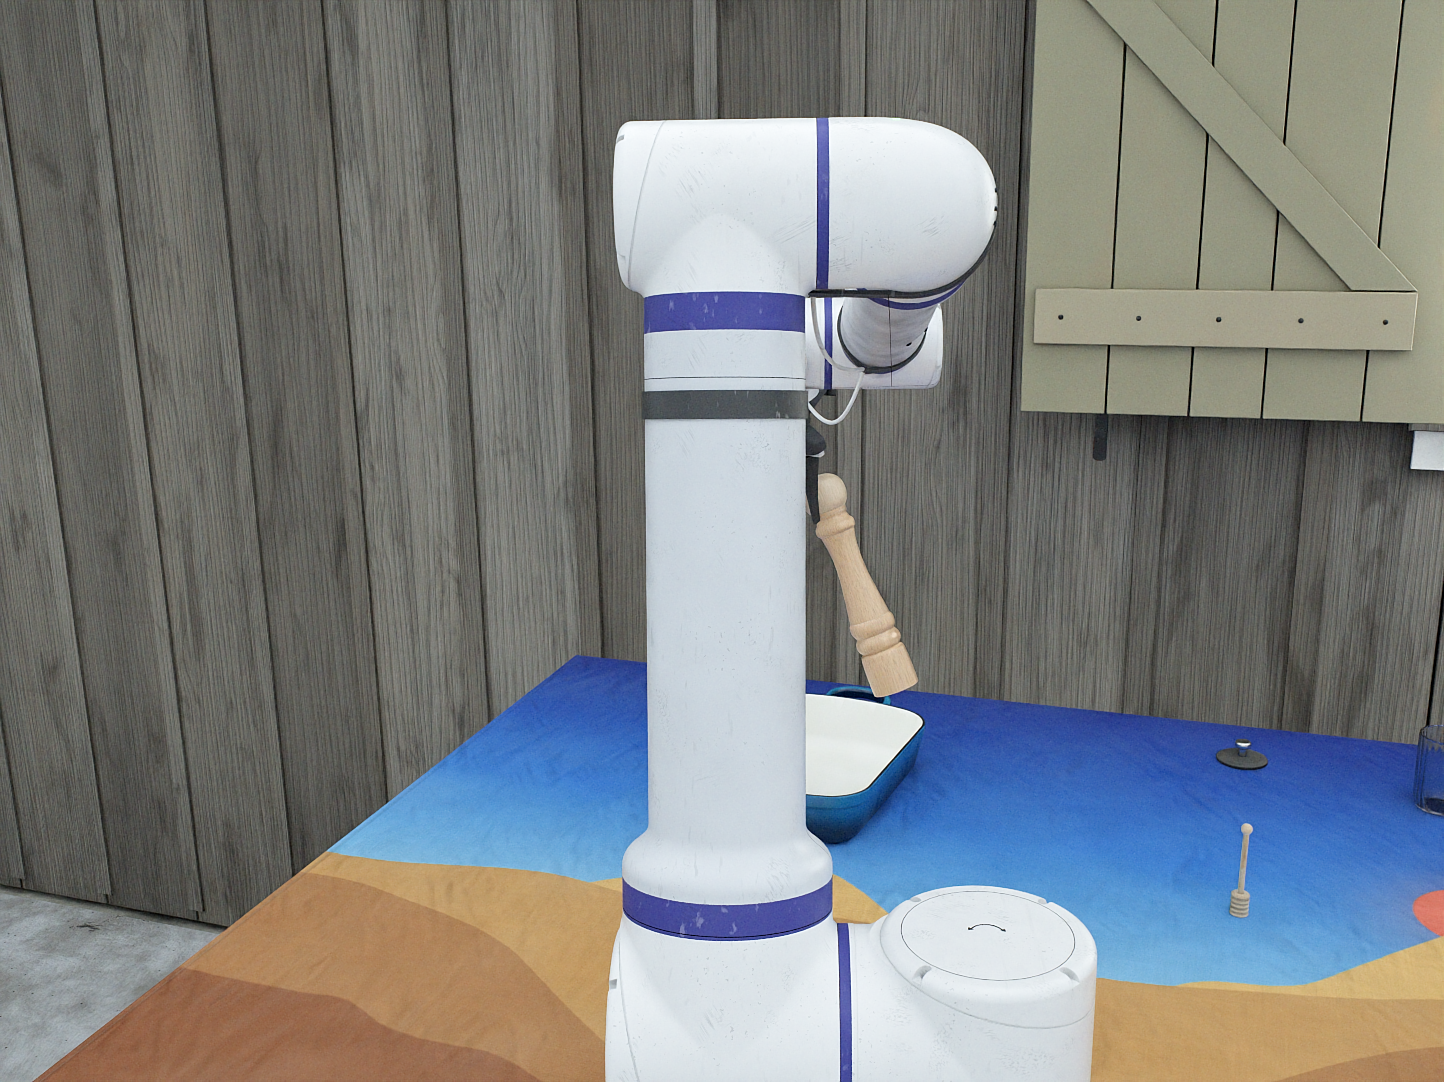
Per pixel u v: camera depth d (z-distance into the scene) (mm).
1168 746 2116
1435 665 2380
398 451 2906
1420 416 2217
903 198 1006
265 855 3289
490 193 2700
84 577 3254
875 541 2628
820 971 1065
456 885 1757
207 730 3251
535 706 2303
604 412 2738
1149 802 1942
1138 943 1608
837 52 2432
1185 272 2250
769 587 1045
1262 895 1704
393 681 3052
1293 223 2182
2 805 3510
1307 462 2349
